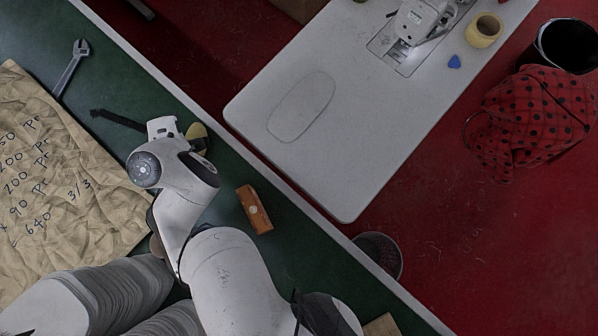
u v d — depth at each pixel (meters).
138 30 1.911
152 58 1.869
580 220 1.648
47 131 0.918
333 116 0.981
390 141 0.963
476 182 1.695
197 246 0.446
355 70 1.015
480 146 1.515
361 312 0.850
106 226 0.859
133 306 0.660
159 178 0.562
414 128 0.971
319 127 0.974
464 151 1.733
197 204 0.620
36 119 0.928
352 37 1.041
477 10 1.059
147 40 1.896
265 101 0.994
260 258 0.445
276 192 0.922
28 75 0.970
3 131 0.893
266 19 1.921
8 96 0.928
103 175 0.893
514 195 1.679
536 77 1.300
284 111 0.982
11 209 0.849
